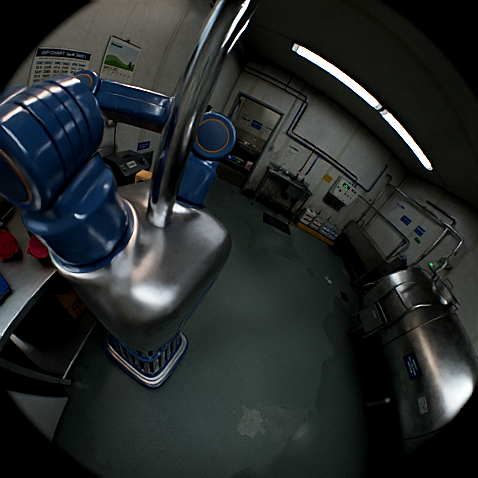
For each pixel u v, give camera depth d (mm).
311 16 776
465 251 1396
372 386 1415
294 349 1530
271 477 524
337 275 3164
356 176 3427
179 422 722
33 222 112
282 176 3270
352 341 1929
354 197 3546
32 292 290
